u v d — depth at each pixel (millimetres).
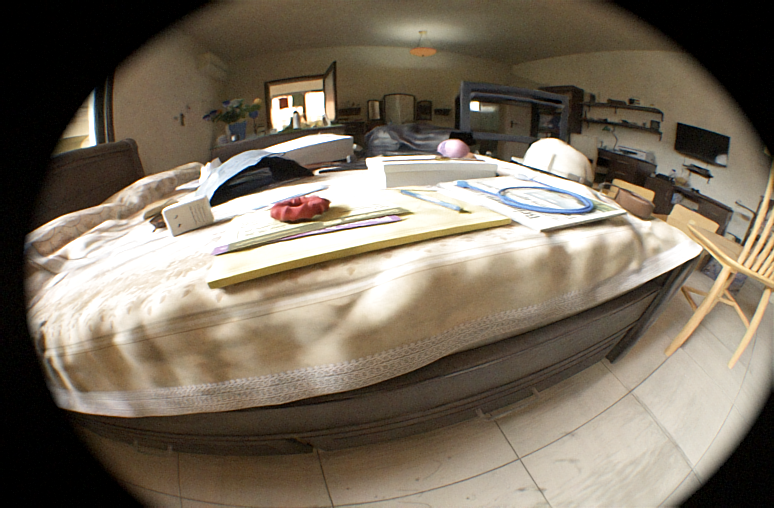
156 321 160
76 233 315
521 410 511
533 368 376
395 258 231
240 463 352
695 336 608
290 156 881
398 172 476
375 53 2841
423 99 3691
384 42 2576
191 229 339
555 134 3318
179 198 754
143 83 712
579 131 2946
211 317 180
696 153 1331
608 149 2673
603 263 295
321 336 212
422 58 3084
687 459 221
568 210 309
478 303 253
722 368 427
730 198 1200
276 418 253
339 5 1202
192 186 814
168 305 167
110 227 391
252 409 223
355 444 388
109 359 141
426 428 416
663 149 1840
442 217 295
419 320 229
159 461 267
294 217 271
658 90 1369
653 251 340
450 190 457
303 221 285
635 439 356
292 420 266
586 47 1694
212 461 333
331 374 223
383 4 1284
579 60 2107
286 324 202
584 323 337
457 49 2875
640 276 335
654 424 372
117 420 182
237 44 1582
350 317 213
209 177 524
